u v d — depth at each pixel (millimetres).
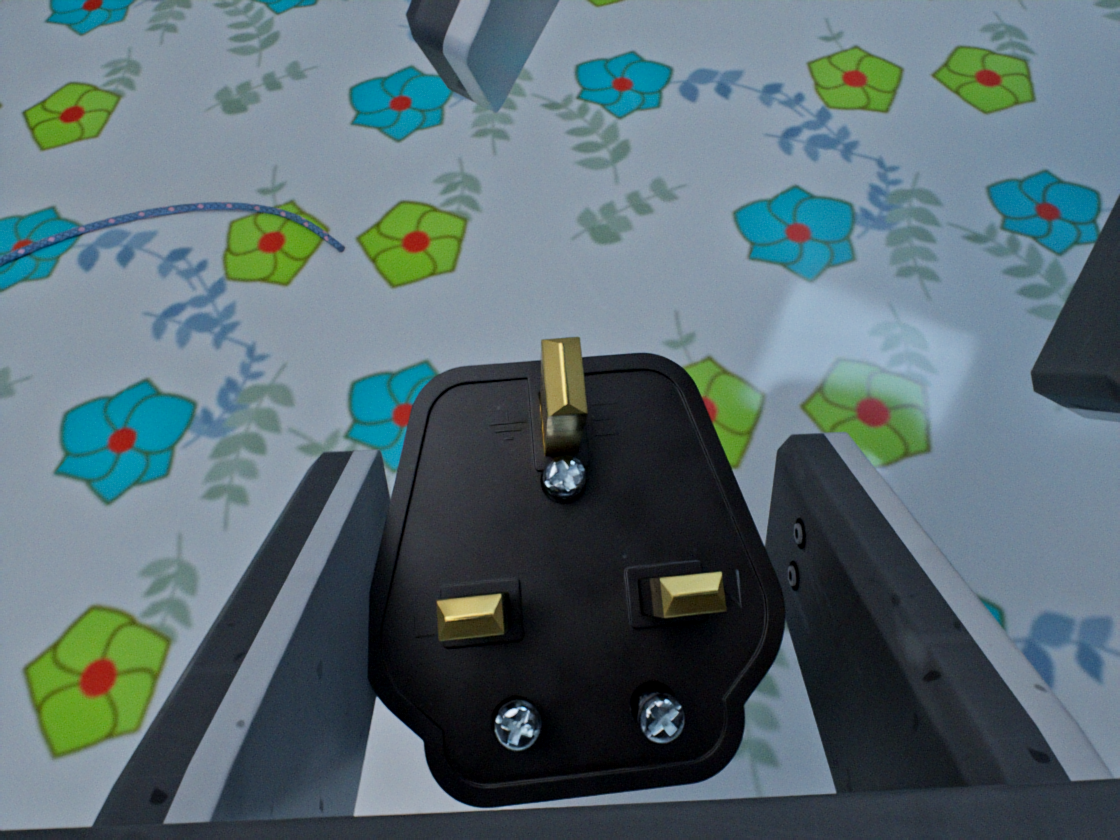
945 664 61
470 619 76
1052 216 325
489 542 95
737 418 285
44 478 283
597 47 384
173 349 308
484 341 305
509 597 93
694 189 338
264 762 60
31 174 356
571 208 335
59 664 251
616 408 100
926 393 287
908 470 273
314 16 403
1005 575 255
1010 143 345
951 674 60
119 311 318
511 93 371
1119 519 262
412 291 317
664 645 93
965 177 336
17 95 383
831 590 81
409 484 95
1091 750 54
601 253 323
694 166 345
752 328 303
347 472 94
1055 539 260
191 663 65
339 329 310
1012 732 55
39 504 278
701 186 339
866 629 72
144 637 254
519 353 301
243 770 56
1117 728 232
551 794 88
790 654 245
